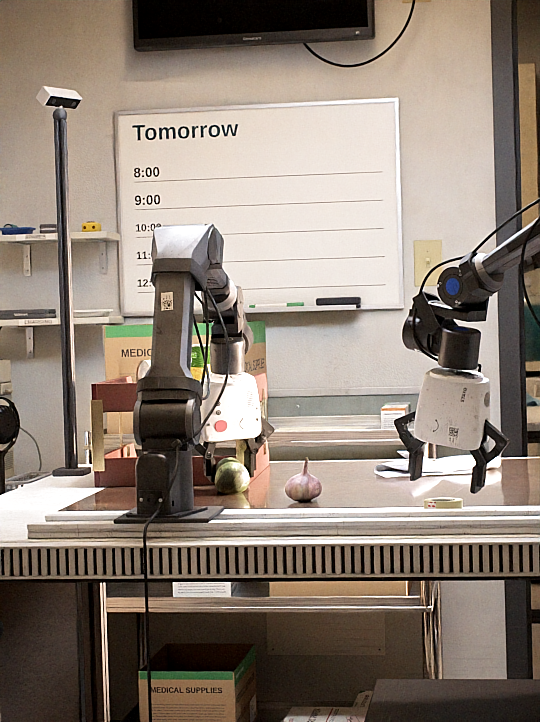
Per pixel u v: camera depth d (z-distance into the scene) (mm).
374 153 3925
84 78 4036
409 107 3919
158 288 2188
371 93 3932
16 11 4055
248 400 2559
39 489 2732
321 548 2028
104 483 2728
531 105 6619
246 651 3832
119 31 4018
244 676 3669
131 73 4018
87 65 4033
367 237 3935
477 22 3888
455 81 3901
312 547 2031
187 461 2128
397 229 3924
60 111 2936
